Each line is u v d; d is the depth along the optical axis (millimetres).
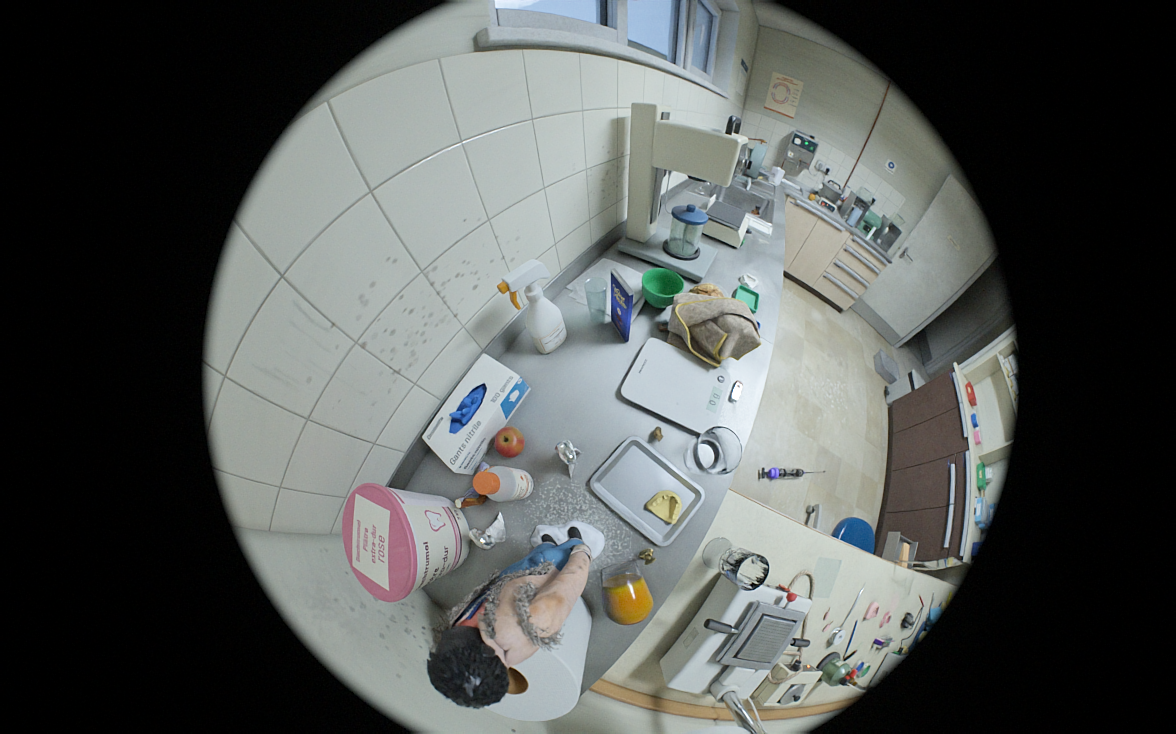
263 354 83
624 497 410
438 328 356
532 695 108
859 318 1853
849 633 211
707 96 602
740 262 727
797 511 1083
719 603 318
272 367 99
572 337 572
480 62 109
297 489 140
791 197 1342
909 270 1051
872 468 1126
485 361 467
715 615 297
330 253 133
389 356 283
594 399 501
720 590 349
